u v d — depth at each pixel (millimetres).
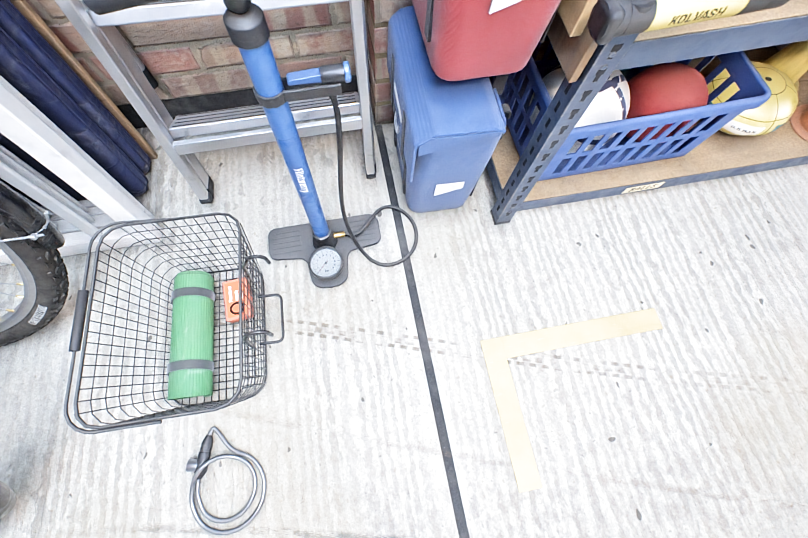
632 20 380
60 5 555
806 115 956
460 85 671
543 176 877
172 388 749
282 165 1029
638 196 1005
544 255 943
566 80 574
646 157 894
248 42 398
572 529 741
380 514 747
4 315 800
